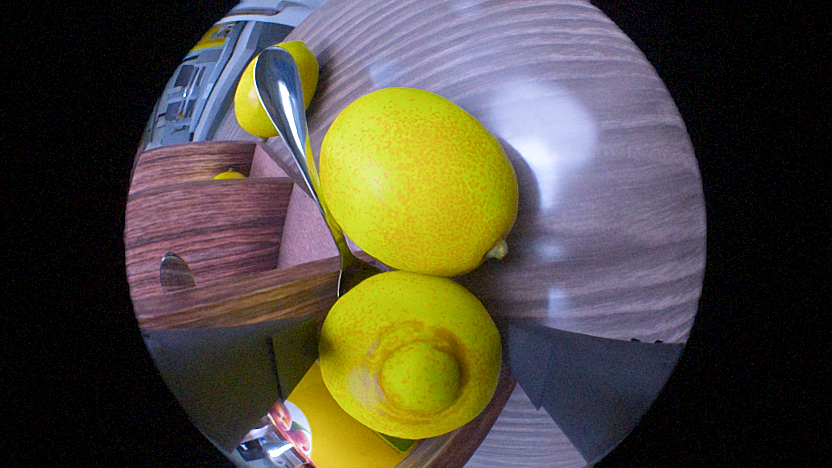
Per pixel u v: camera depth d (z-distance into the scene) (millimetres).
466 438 79
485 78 126
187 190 130
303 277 124
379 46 162
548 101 110
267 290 106
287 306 123
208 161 215
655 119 73
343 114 97
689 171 61
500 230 90
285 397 58
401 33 150
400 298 82
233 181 167
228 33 332
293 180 215
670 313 77
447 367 65
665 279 81
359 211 90
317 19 204
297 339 72
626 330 97
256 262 224
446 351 69
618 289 100
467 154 82
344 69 184
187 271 77
